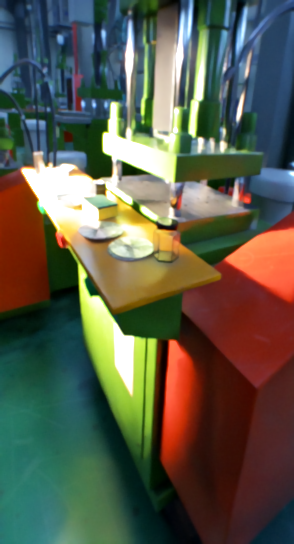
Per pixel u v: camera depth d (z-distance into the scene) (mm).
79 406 1447
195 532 953
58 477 1170
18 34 13402
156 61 985
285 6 907
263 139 2433
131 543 1008
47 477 1168
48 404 1446
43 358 1699
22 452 1244
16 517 1051
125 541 1012
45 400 1464
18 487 1132
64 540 1004
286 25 2132
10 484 1139
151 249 641
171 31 892
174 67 904
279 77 2234
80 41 6003
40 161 1195
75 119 4359
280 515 1104
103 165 4707
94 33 4476
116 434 1336
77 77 6071
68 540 1005
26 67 13948
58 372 1619
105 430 1349
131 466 1222
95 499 1113
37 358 1697
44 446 1271
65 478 1169
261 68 2362
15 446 1264
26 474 1173
